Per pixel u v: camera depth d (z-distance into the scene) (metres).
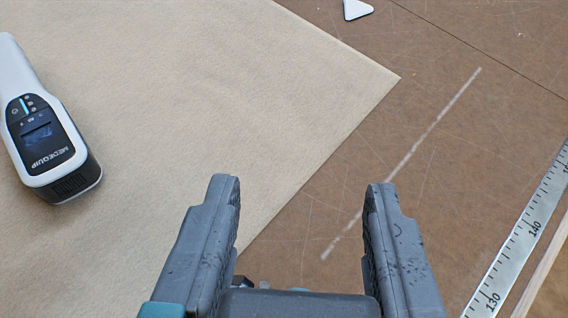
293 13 0.575
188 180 0.433
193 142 0.458
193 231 0.135
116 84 0.496
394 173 0.449
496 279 0.392
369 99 0.500
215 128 0.469
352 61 0.532
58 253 0.387
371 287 0.146
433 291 0.117
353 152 0.461
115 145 0.452
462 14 0.591
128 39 0.536
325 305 0.074
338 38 0.554
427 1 0.603
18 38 0.530
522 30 0.579
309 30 0.558
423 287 0.118
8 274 0.375
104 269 0.381
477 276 0.393
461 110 0.499
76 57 0.517
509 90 0.519
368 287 0.146
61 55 0.517
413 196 0.435
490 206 0.433
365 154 0.460
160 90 0.494
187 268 0.121
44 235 0.396
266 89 0.502
